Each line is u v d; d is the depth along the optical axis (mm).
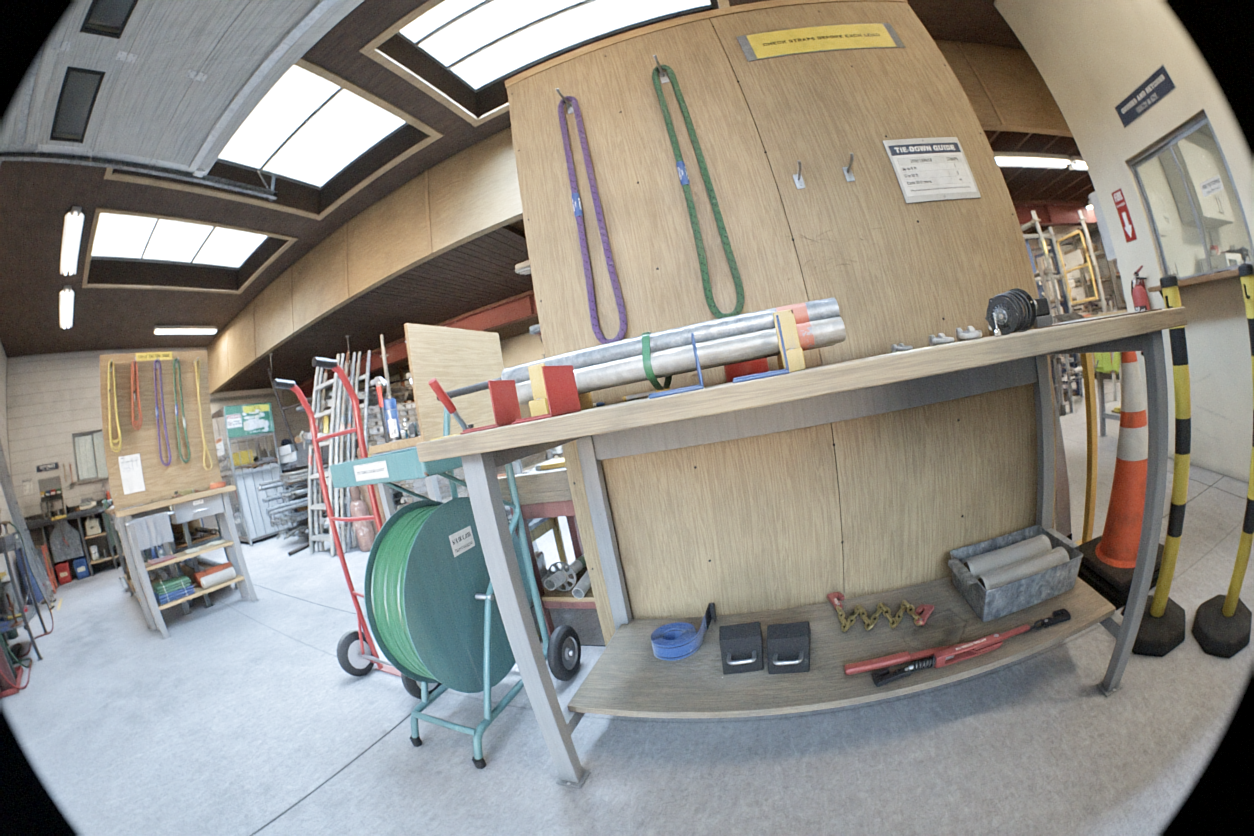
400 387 5094
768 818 599
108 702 569
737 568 1254
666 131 1197
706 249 1202
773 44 1040
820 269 1106
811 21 982
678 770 822
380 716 1106
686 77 1152
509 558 808
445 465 994
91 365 2959
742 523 1240
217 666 1242
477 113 2853
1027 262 870
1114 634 422
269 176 2758
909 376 511
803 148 1074
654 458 1306
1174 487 393
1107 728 288
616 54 1212
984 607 728
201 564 2650
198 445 2175
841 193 1057
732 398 593
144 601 1439
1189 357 743
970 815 366
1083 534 977
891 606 986
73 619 1088
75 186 873
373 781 777
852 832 480
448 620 1026
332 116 2496
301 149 2706
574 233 1322
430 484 1832
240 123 1570
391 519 1113
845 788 609
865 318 1079
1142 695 262
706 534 1276
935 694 770
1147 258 961
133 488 1563
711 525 1269
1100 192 1214
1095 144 1062
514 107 1351
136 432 1646
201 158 1578
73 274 1554
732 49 1089
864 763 659
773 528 1212
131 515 1389
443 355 2019
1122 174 931
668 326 1258
